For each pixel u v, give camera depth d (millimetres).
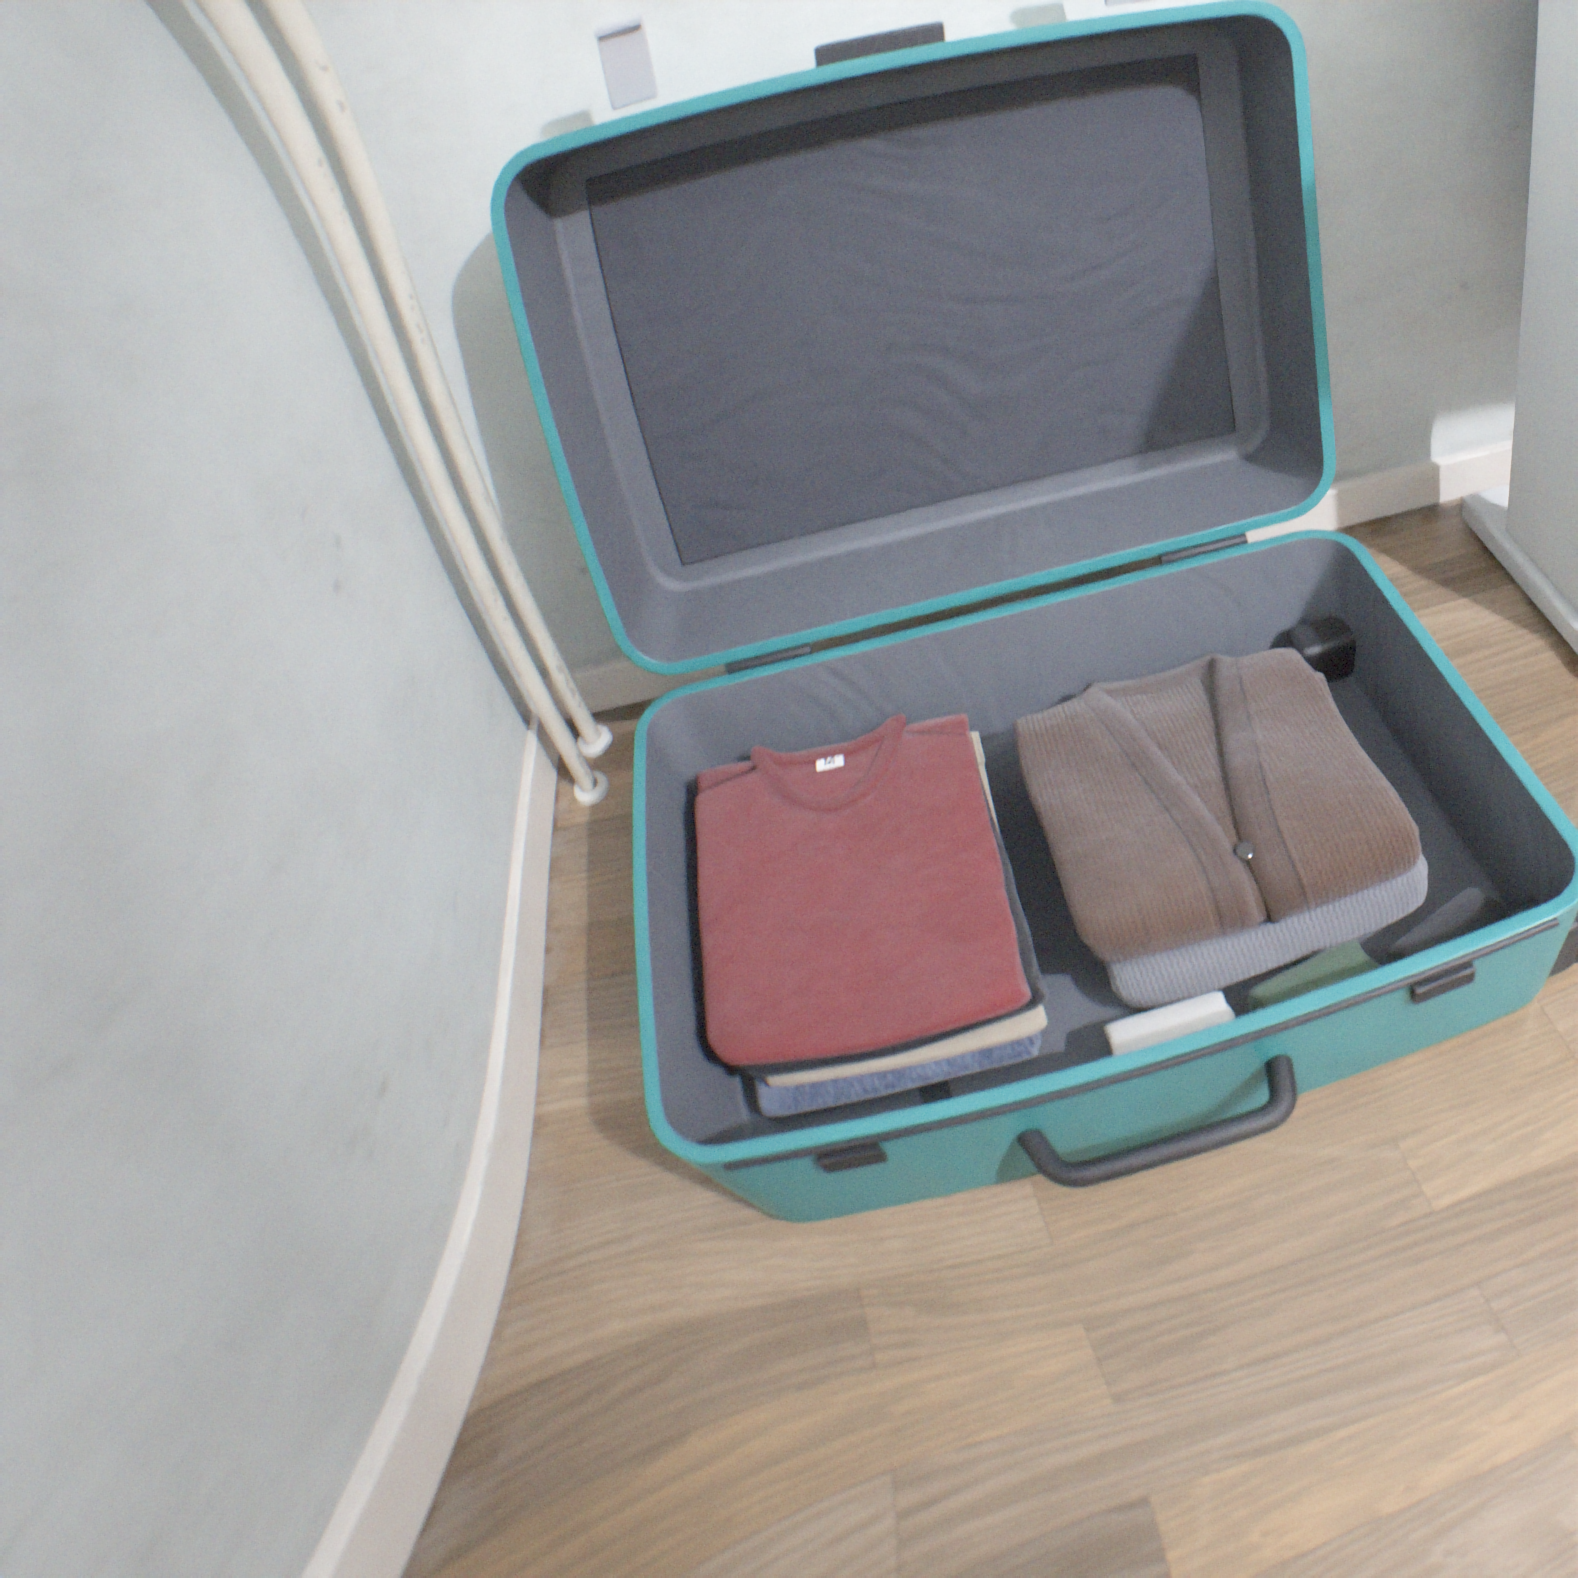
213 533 529
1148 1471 532
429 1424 508
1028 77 947
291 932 515
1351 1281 658
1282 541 1079
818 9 855
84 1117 407
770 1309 590
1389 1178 728
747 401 940
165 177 549
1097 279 1038
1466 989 761
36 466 445
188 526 513
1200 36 995
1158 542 1046
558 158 773
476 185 778
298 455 625
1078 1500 514
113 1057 419
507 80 751
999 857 825
